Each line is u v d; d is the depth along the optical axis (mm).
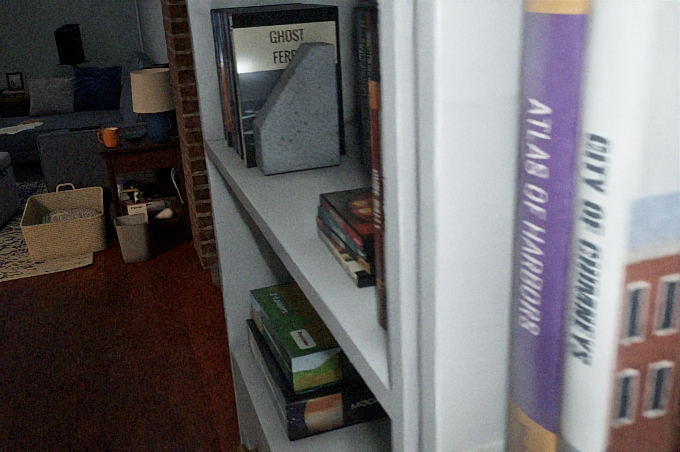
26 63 6412
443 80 273
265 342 1050
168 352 2723
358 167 848
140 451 2156
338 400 917
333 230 584
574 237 251
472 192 295
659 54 209
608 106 220
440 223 295
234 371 1182
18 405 2431
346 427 939
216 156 946
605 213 231
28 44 6367
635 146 217
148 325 2947
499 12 272
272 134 817
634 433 261
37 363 2697
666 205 229
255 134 841
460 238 300
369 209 569
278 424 953
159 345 2779
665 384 258
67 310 3125
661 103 216
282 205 723
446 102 277
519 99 278
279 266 1146
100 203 4274
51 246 3688
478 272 309
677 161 225
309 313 1008
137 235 3564
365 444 903
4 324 3028
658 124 218
